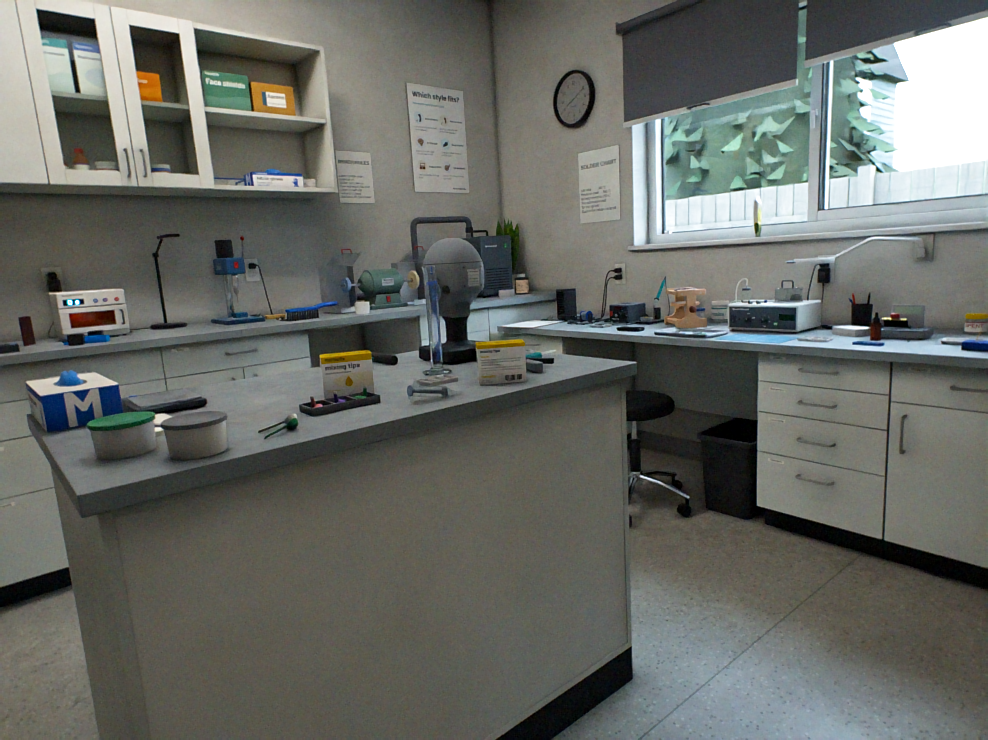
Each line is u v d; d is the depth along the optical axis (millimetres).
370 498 1131
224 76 2859
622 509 1610
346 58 3494
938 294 2476
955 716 1522
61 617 2205
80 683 1838
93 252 2827
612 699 1637
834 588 2096
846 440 2233
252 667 1021
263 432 1088
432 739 1277
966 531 2003
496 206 4270
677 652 1811
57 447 1071
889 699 1587
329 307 3264
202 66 3026
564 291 3474
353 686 1146
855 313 2599
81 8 2456
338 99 3486
